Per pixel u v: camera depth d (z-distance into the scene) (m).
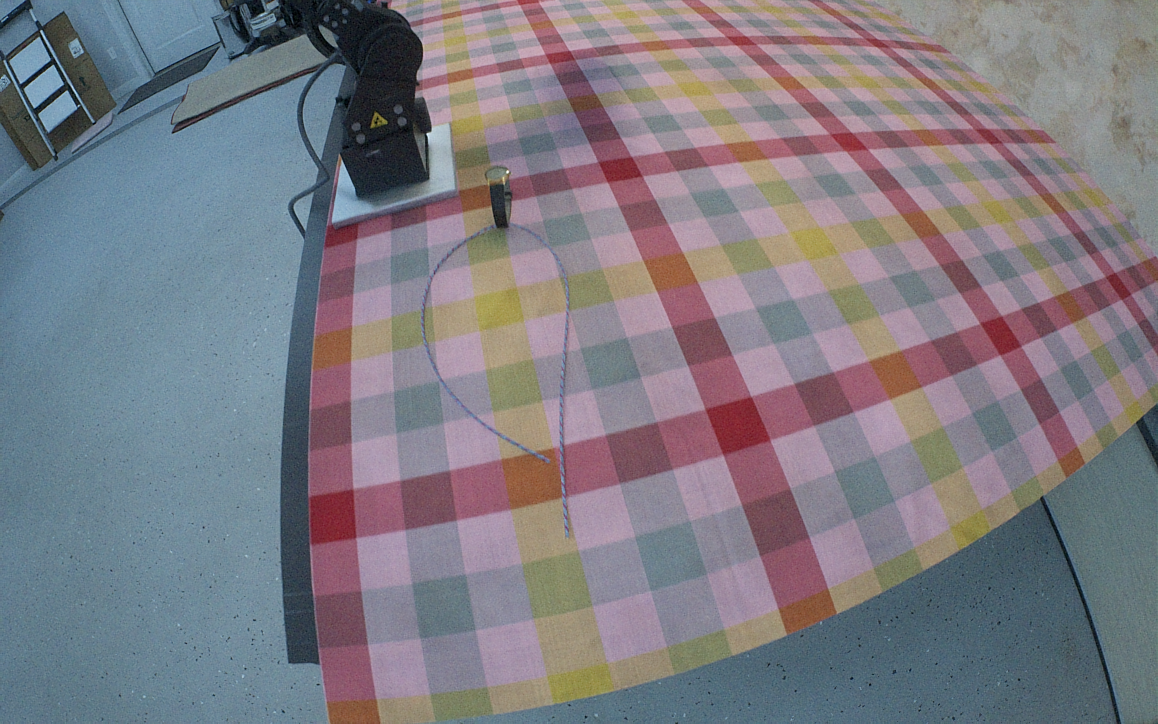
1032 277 0.446
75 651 0.817
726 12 0.845
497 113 0.646
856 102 0.645
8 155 2.441
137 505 1.082
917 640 0.823
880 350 0.409
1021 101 0.666
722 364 0.412
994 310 0.424
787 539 0.329
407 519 0.355
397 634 0.307
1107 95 0.470
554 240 0.501
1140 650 0.547
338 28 0.401
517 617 0.313
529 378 0.416
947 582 0.880
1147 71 0.372
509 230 0.513
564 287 0.467
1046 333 0.403
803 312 0.436
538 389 0.410
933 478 0.339
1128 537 0.647
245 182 1.872
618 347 0.427
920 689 0.760
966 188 0.533
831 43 0.771
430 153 0.583
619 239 0.497
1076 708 0.617
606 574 0.327
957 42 0.766
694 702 0.822
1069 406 0.354
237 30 2.769
